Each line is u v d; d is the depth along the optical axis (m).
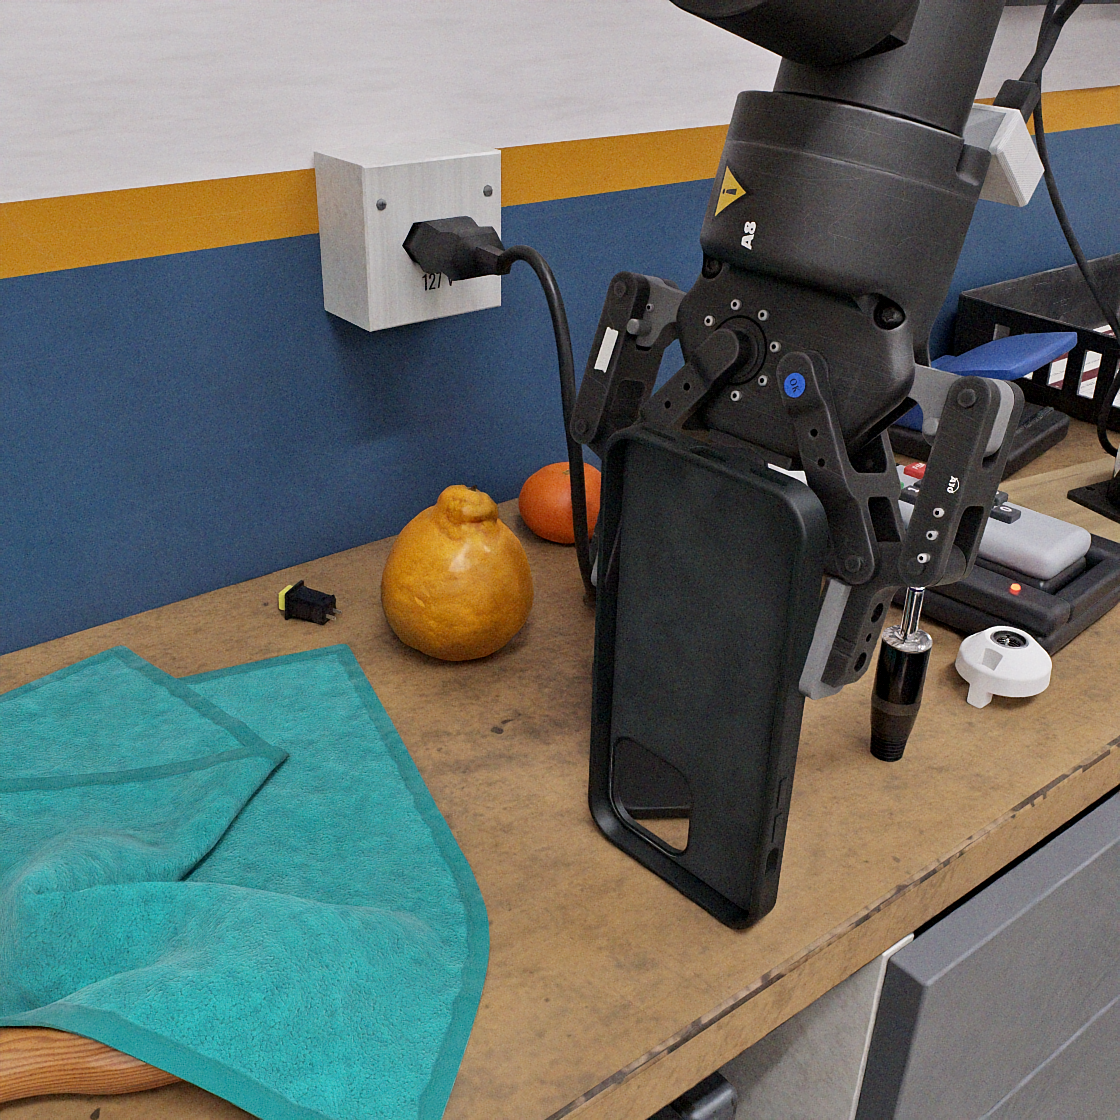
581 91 0.640
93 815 0.450
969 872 0.466
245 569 0.624
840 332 0.348
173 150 0.520
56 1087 0.339
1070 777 0.495
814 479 0.350
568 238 0.672
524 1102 0.352
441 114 0.594
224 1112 0.347
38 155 0.487
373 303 0.559
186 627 0.583
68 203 0.502
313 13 0.535
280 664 0.552
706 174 0.717
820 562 0.346
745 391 0.370
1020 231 0.946
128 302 0.533
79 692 0.526
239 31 0.518
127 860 0.404
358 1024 0.361
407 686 0.542
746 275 0.366
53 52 0.476
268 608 0.600
